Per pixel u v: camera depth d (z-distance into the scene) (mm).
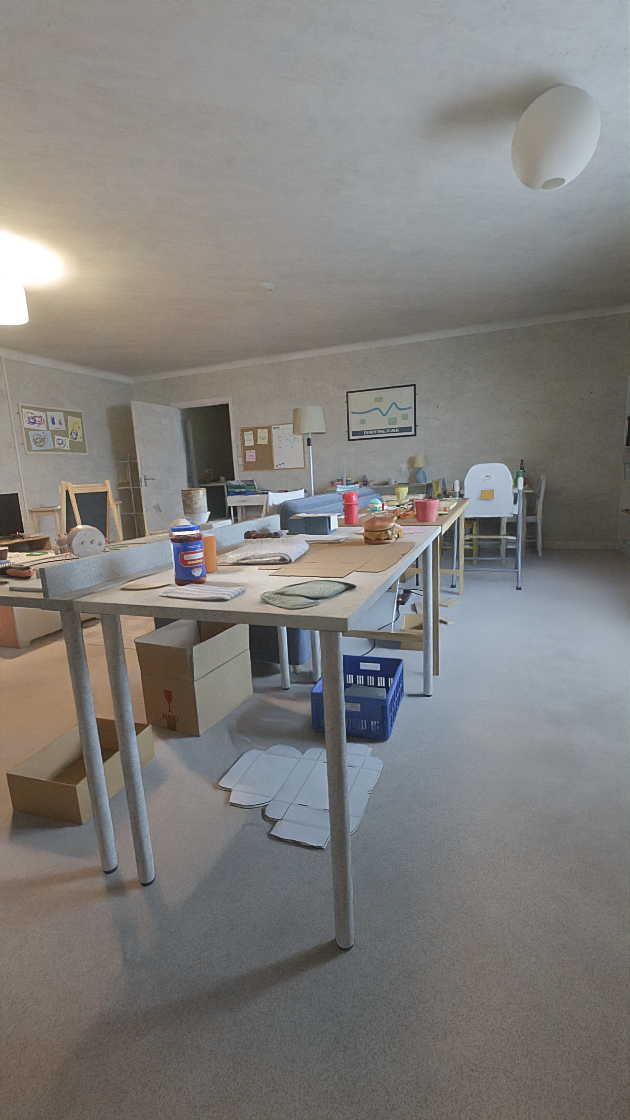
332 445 6177
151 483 6416
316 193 2628
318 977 944
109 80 1802
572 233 3231
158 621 2567
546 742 1703
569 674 2236
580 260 3678
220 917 1086
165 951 1012
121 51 1680
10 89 1812
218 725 1942
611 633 2731
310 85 1881
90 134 2081
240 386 6471
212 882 1183
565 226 3130
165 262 3369
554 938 995
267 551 1328
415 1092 756
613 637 2669
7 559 3502
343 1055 812
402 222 2988
